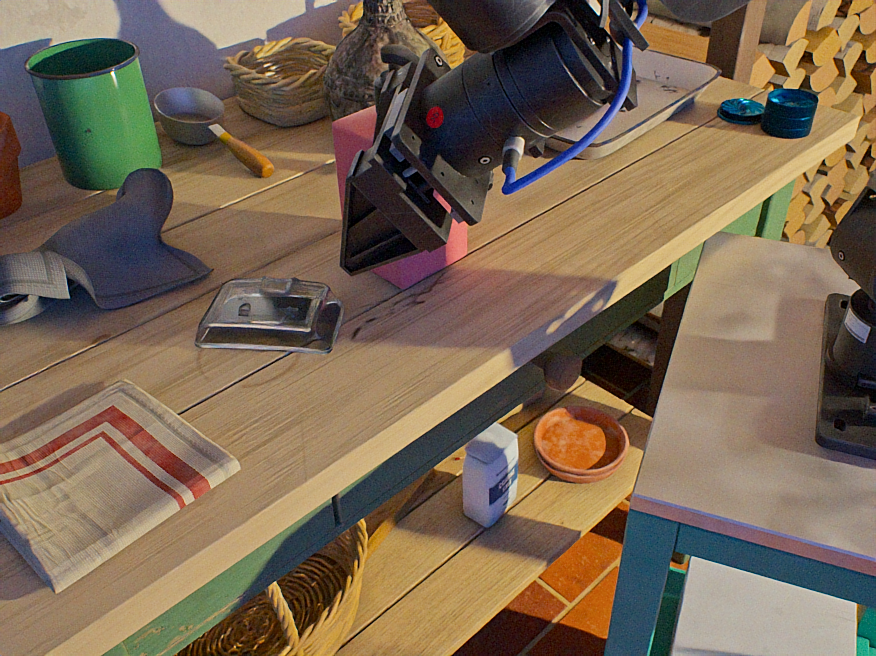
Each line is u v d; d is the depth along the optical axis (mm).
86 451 545
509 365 639
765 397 642
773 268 780
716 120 940
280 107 931
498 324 652
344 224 512
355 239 537
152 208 695
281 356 630
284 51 1021
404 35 822
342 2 1102
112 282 684
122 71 792
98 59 858
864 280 576
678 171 846
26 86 871
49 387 607
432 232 492
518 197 813
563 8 425
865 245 573
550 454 1257
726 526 553
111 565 481
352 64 821
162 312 678
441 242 496
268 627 1051
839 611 954
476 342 635
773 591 977
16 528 484
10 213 806
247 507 513
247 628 1049
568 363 724
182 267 721
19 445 552
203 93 943
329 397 590
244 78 932
